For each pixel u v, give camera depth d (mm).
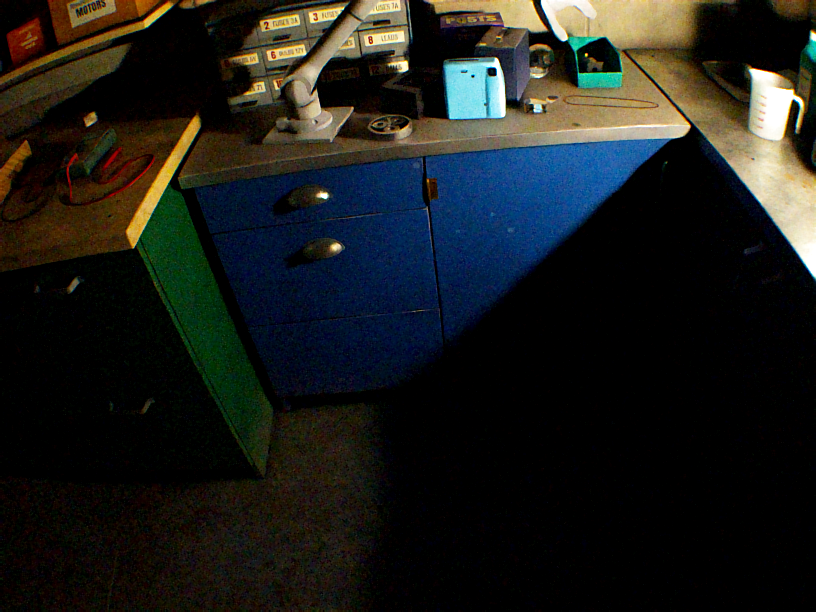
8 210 1141
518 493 1517
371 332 1552
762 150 1042
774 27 1398
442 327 1576
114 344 1217
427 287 1454
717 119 1146
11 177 1215
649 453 1550
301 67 1158
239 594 1372
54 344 1214
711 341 1261
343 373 1658
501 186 1266
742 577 1077
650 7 1402
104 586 1386
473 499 1520
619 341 1608
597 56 1389
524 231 1348
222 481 1633
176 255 1214
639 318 1550
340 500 1558
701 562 1291
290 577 1401
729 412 1182
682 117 1158
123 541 1496
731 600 1194
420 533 1464
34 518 1551
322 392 1712
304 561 1433
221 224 1306
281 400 1765
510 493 1520
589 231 1352
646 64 1391
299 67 1159
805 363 860
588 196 1286
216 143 1282
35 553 1454
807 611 764
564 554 1374
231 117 1383
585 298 1494
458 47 1350
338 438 1710
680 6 1392
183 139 1255
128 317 1164
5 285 1089
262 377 1730
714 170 1144
